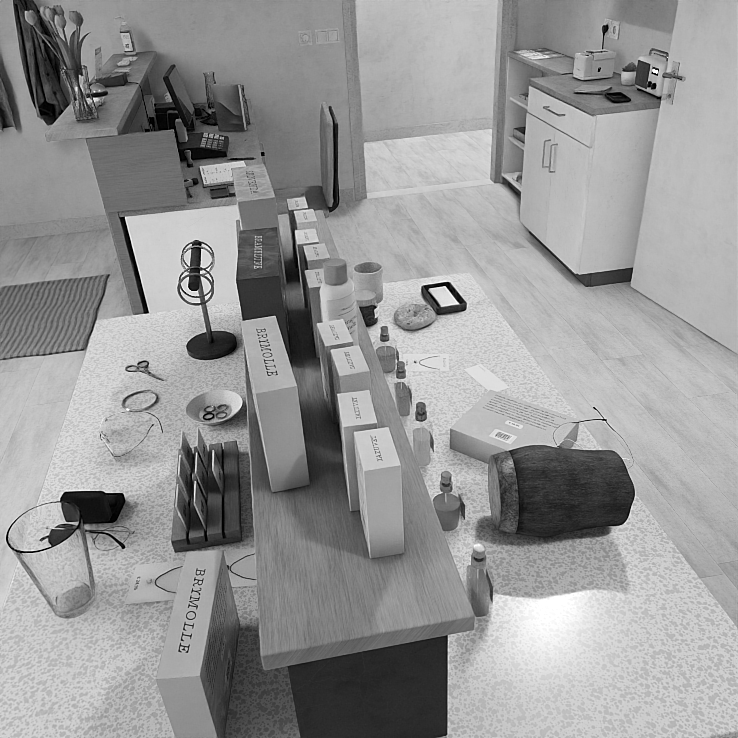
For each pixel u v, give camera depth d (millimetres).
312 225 1235
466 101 6388
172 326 1656
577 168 3447
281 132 4736
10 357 3392
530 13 4624
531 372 1400
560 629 896
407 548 730
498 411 1221
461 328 1568
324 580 701
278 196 3818
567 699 818
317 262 1089
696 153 3029
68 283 4105
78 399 1414
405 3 5886
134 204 2804
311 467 849
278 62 4511
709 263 3090
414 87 6245
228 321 1661
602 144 3294
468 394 1348
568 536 1028
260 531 763
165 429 1310
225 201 2879
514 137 4880
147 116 3437
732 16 2718
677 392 2850
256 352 812
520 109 4859
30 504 2507
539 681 838
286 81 4577
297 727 808
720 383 2886
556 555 999
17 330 3637
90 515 1073
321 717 730
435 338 1537
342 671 697
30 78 4195
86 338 3512
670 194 3229
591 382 2945
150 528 1092
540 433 1162
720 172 2926
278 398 750
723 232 2977
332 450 874
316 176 4931
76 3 4165
